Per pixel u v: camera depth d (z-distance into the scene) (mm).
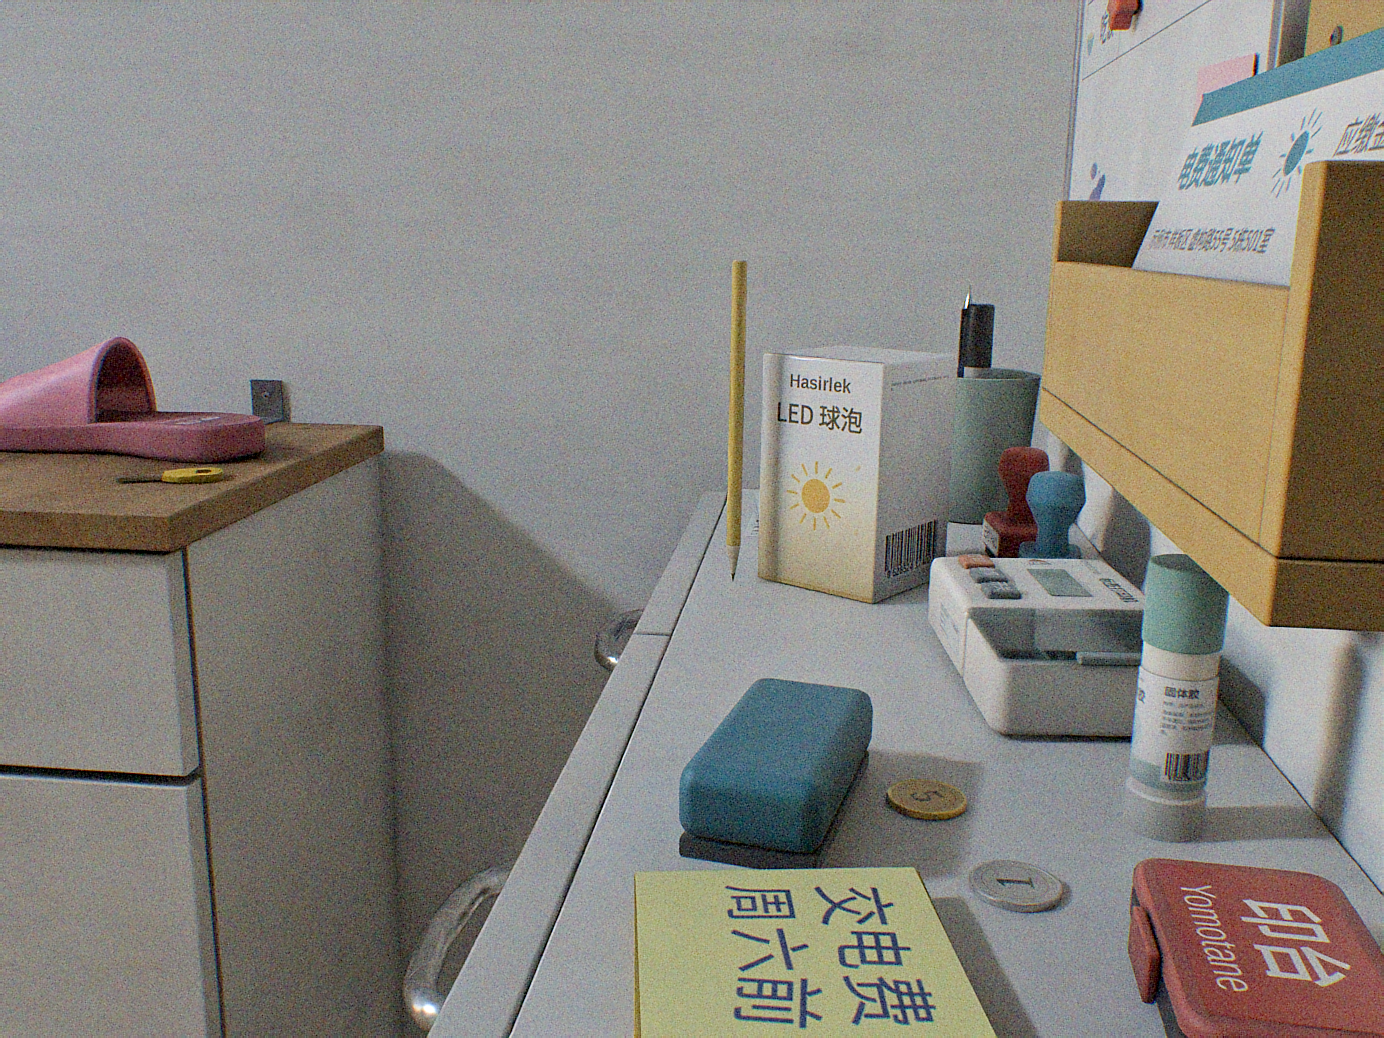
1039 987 293
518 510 941
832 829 359
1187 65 520
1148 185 577
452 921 421
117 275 936
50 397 786
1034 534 648
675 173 872
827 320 883
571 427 922
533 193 886
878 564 592
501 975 298
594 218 885
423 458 940
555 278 898
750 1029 261
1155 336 282
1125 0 602
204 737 682
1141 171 591
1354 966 275
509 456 932
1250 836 369
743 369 603
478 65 871
